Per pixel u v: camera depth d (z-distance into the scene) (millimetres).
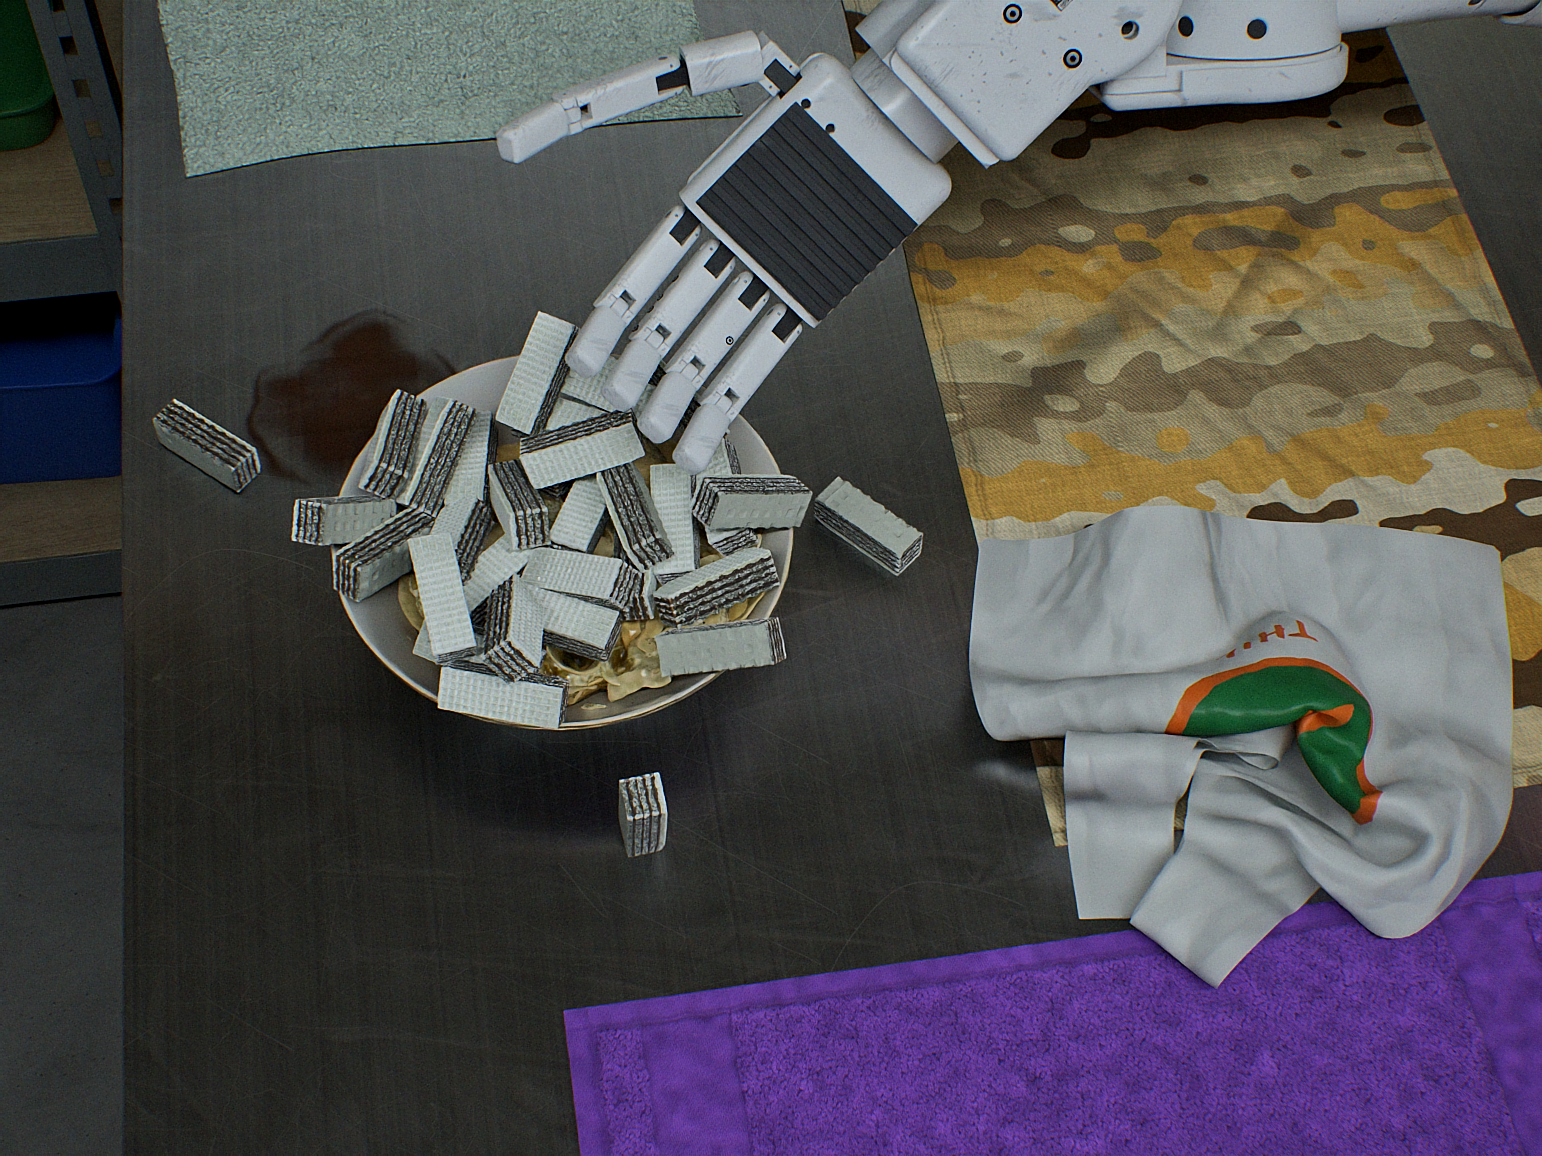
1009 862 956
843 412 1087
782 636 1015
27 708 2019
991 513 1055
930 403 1091
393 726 984
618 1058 899
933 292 1129
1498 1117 896
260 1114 886
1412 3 926
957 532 1049
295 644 1006
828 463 1069
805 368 1101
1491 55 1235
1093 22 876
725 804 968
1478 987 926
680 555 960
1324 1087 900
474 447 998
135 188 1154
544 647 958
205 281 1121
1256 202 1168
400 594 978
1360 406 1096
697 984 922
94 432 1958
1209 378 1103
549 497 1005
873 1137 884
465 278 1127
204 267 1126
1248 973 926
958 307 1124
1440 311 1131
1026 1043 907
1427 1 928
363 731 983
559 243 1141
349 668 1000
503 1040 906
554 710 911
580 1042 903
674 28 1227
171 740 977
